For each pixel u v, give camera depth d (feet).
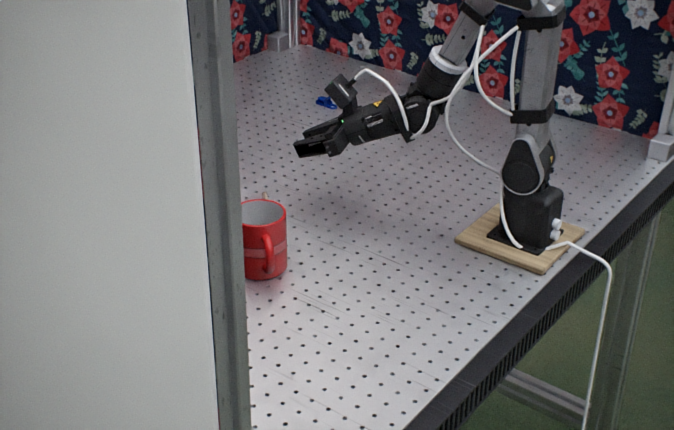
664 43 5.550
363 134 4.768
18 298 2.912
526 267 4.531
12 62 2.398
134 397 2.726
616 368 6.462
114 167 2.319
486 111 6.195
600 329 4.756
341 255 4.637
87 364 2.818
